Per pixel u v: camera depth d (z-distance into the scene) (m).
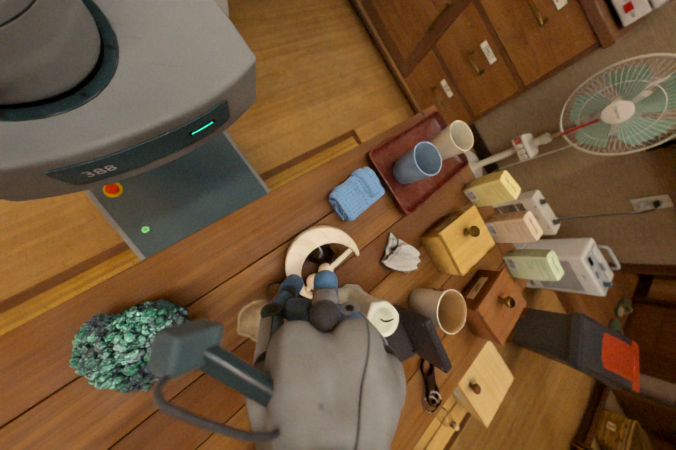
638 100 0.841
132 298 0.270
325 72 1.285
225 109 0.268
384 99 1.416
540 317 1.241
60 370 0.240
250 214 0.334
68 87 0.184
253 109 1.099
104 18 0.208
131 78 0.210
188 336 0.097
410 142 0.465
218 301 0.302
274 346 0.130
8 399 0.224
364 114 1.340
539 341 1.197
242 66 0.251
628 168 1.107
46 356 0.238
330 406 0.108
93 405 0.245
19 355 0.231
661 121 0.798
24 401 0.228
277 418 0.107
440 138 0.432
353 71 1.360
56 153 0.183
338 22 1.376
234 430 0.092
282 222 0.349
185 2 0.239
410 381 0.387
